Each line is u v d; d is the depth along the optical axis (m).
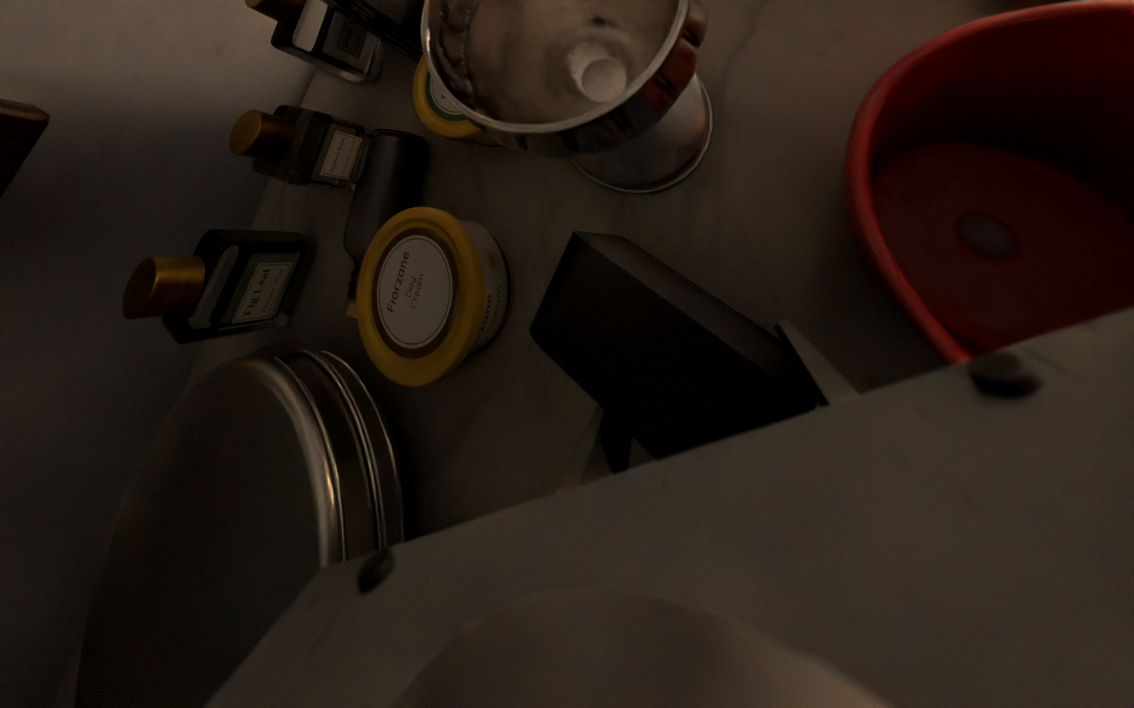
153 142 0.293
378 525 0.161
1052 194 0.145
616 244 0.170
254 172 0.355
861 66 0.193
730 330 0.128
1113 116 0.122
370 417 0.197
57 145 0.251
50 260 0.249
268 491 0.164
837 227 0.172
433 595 0.057
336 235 0.288
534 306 0.211
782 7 0.220
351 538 0.153
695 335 0.112
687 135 0.204
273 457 0.170
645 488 0.058
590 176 0.224
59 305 0.252
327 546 0.147
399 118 0.309
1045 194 0.146
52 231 0.250
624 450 0.116
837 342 0.158
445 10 0.156
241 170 0.346
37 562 0.244
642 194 0.211
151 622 0.163
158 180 0.296
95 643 0.169
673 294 0.134
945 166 0.160
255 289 0.250
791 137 0.193
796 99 0.199
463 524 0.069
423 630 0.052
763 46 0.216
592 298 0.127
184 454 0.189
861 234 0.103
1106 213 0.138
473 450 0.196
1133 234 0.134
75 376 0.258
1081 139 0.134
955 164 0.159
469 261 0.187
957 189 0.156
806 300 0.167
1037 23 0.107
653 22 0.170
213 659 0.147
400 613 0.057
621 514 0.055
